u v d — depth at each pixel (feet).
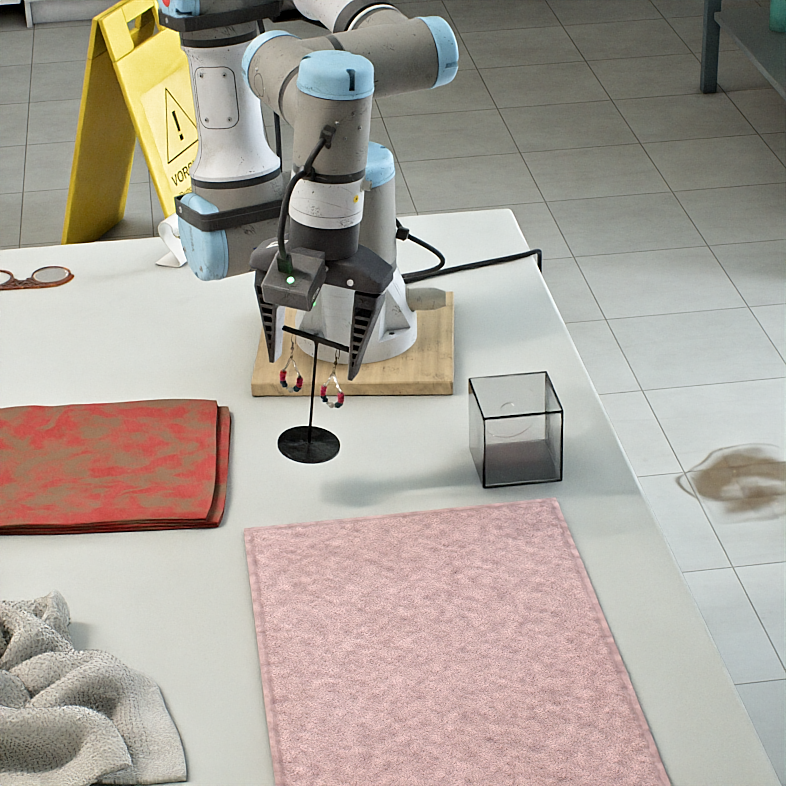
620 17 18.405
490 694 5.087
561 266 13.766
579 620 5.358
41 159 15.744
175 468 6.053
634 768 4.817
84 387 6.609
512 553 5.651
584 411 6.378
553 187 14.974
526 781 4.787
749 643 9.905
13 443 6.213
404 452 6.184
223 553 5.715
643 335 12.832
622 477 6.020
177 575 5.623
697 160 15.361
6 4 19.258
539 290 7.153
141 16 13.489
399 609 5.426
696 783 4.783
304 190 5.368
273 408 6.450
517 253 7.432
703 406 12.003
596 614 5.380
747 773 4.810
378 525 5.798
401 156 15.590
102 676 5.016
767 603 10.200
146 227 14.534
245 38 6.065
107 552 5.736
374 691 5.111
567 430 6.275
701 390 12.176
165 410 6.372
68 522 5.813
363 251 5.538
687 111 16.273
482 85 16.929
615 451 6.154
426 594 5.485
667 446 11.603
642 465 11.424
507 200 14.784
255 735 4.989
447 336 6.744
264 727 5.016
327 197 5.355
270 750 4.936
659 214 14.489
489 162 15.435
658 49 17.609
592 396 6.462
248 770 4.871
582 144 15.707
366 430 6.310
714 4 16.224
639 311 13.133
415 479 6.042
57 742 4.856
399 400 6.474
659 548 5.677
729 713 5.014
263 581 5.562
